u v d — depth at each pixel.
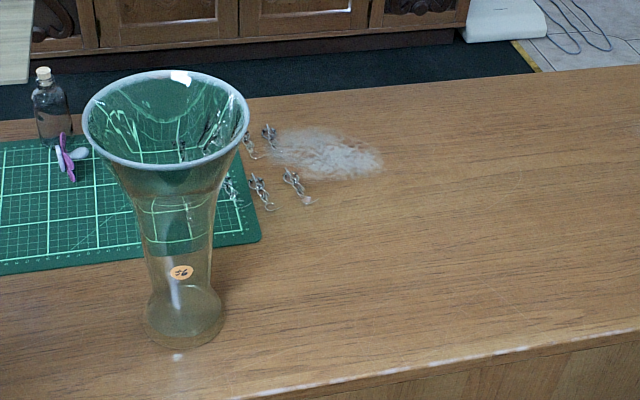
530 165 0.938
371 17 2.427
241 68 2.420
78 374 0.678
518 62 2.541
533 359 0.746
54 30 2.202
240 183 0.879
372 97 1.030
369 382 0.701
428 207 0.870
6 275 0.759
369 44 2.530
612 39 2.693
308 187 0.884
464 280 0.788
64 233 0.804
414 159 0.934
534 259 0.817
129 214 0.831
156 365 0.690
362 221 0.846
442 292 0.774
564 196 0.898
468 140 0.969
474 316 0.753
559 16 2.800
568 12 2.828
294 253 0.804
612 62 2.575
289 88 2.350
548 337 0.739
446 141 0.965
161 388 0.672
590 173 0.933
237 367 0.693
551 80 1.087
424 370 0.710
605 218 0.873
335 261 0.798
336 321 0.739
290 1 2.322
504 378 0.757
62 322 0.720
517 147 0.964
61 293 0.746
